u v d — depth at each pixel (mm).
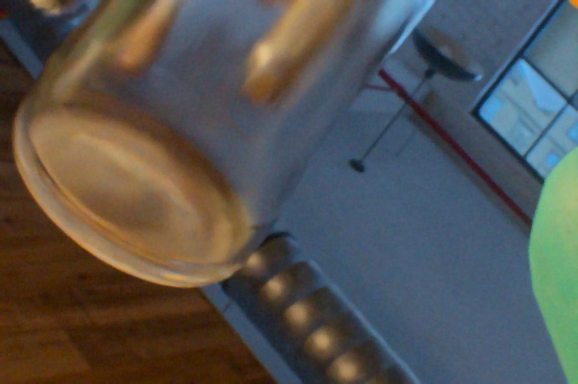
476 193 7709
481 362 5661
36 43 4474
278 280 3857
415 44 6306
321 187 6174
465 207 7346
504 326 6202
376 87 6968
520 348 6098
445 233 6762
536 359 6112
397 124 7832
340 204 6149
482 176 6913
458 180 7690
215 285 4701
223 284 3975
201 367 2835
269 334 3861
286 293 3834
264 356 4498
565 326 76
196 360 2846
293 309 3809
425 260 6254
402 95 7213
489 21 7827
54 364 2492
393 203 6630
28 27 4492
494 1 7806
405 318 5535
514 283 6814
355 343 3742
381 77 7303
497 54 7797
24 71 3493
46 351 2510
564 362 79
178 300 3022
